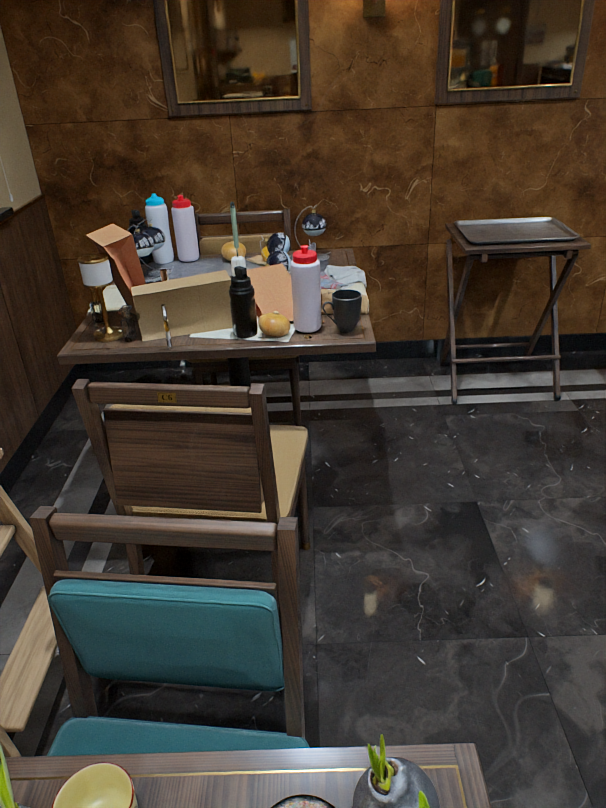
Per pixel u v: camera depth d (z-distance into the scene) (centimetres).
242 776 74.0
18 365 258.5
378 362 330.3
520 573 199.2
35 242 279.3
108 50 262.0
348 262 238.0
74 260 306.7
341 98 271.6
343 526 221.6
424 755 75.2
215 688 168.4
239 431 138.9
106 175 286.9
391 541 214.1
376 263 308.4
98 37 259.6
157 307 181.2
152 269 240.2
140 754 76.8
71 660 106.8
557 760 148.2
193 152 282.2
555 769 146.4
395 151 282.5
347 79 267.9
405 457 255.9
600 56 264.2
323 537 217.2
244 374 228.1
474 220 281.8
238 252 241.0
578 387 299.0
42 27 257.7
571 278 312.9
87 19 256.4
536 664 170.7
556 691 163.5
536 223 279.2
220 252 262.9
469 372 316.6
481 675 168.5
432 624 183.6
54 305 297.3
